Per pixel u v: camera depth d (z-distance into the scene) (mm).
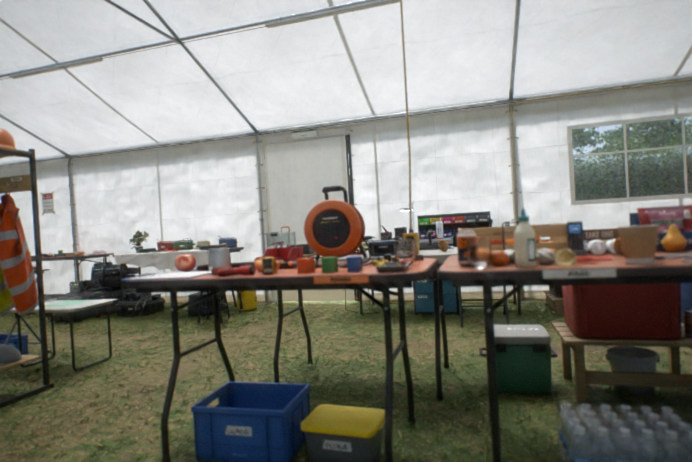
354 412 1812
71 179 6518
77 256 5745
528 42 4112
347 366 2928
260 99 5103
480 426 1965
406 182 5152
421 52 4274
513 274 1367
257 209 5694
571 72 4441
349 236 1931
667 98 4409
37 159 6744
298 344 3570
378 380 2591
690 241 1677
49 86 5060
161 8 3962
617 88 4491
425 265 1679
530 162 4779
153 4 3926
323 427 1682
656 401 2118
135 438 2044
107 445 1961
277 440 1719
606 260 1485
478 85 4696
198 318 4617
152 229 6148
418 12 3847
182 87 4966
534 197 4775
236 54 4444
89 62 4512
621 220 4549
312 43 4239
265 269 1676
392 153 5187
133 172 6215
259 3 3848
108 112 5466
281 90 4921
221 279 1648
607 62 4280
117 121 5645
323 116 5356
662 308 2061
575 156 4650
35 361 3508
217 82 4873
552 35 4014
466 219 4744
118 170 6284
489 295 1476
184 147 5975
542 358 2265
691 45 4021
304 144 5495
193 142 5935
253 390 2047
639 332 2093
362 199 5303
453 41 4133
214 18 4035
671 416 1507
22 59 4672
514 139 4814
